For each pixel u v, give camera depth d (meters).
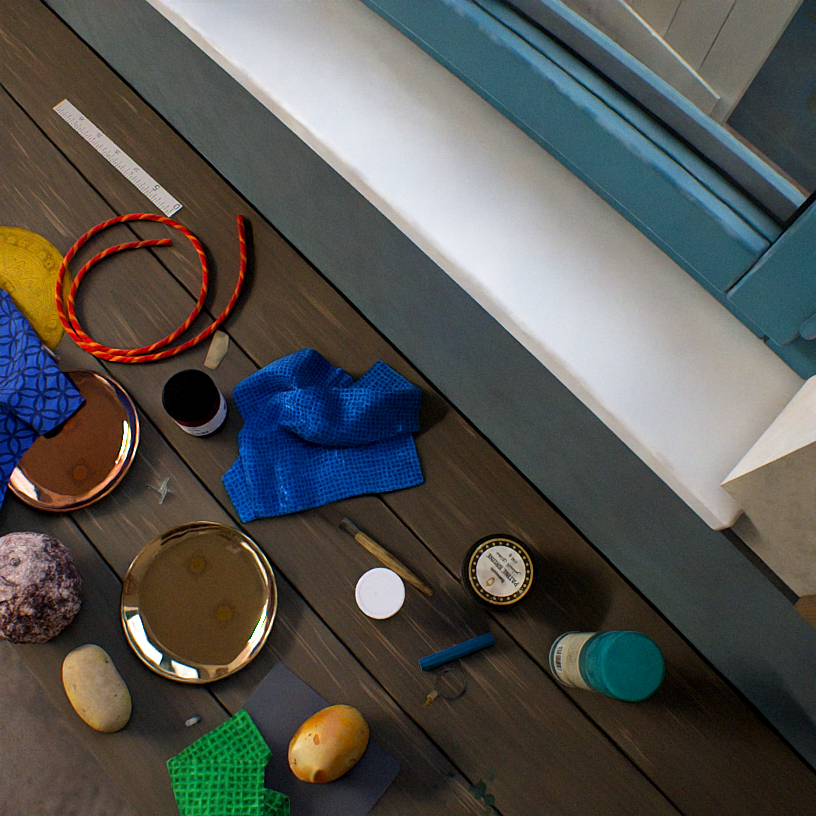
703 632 0.767
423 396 0.900
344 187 0.693
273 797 0.728
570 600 0.827
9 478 0.827
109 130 1.012
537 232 0.590
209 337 0.913
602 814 0.753
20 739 1.490
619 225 0.596
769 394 0.553
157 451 0.862
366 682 0.789
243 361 0.905
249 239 0.961
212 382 0.812
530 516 0.857
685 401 0.547
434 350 0.822
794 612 0.566
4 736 1.490
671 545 0.675
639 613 0.825
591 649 0.655
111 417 0.870
